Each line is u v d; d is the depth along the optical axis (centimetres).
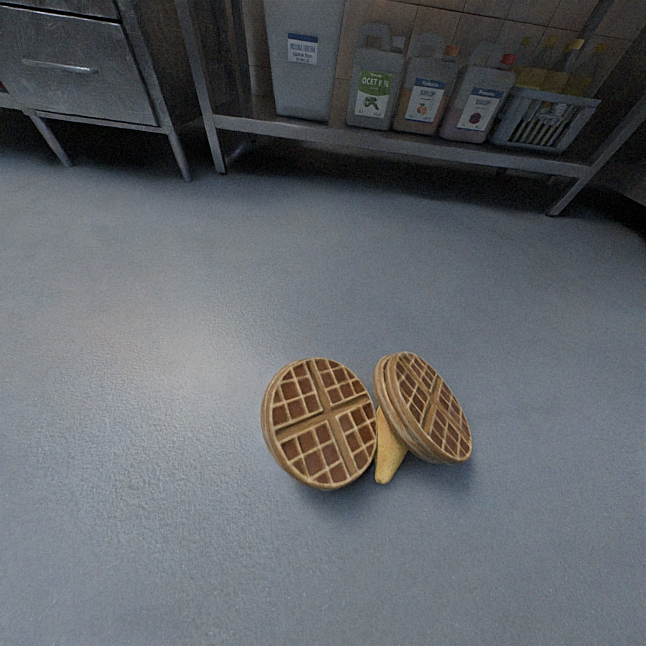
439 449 27.8
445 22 108.0
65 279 52.2
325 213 85.2
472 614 26.3
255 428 36.4
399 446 32.0
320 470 26.8
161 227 69.0
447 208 99.4
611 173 101.8
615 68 104.2
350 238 75.7
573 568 29.6
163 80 70.5
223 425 36.2
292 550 28.1
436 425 31.0
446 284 65.1
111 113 73.3
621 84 101.4
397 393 30.1
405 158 142.1
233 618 24.4
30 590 24.3
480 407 42.4
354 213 87.6
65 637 22.7
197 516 29.2
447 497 33.1
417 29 110.0
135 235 65.2
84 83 68.2
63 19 59.0
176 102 82.1
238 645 23.4
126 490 30.1
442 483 34.2
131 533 27.7
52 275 52.5
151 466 32.0
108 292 51.0
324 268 64.2
